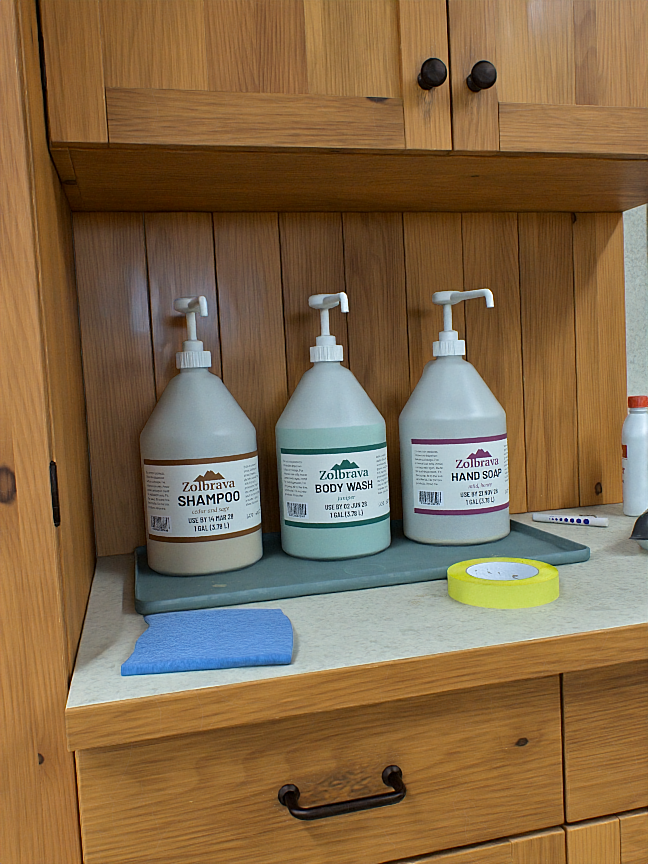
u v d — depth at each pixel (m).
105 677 0.645
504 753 0.712
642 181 1.070
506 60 0.896
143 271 1.096
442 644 0.682
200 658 0.650
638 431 1.176
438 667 0.656
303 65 0.839
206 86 0.815
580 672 0.727
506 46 0.895
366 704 0.676
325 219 1.157
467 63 0.875
